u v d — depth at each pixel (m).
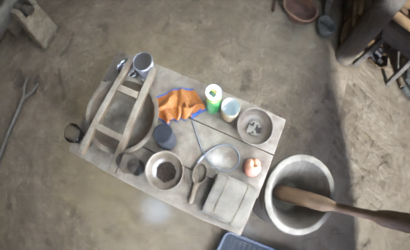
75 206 1.744
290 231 1.175
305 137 1.842
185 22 2.051
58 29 2.071
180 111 1.235
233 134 1.238
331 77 1.944
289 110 1.886
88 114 1.160
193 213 1.162
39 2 2.162
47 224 1.709
